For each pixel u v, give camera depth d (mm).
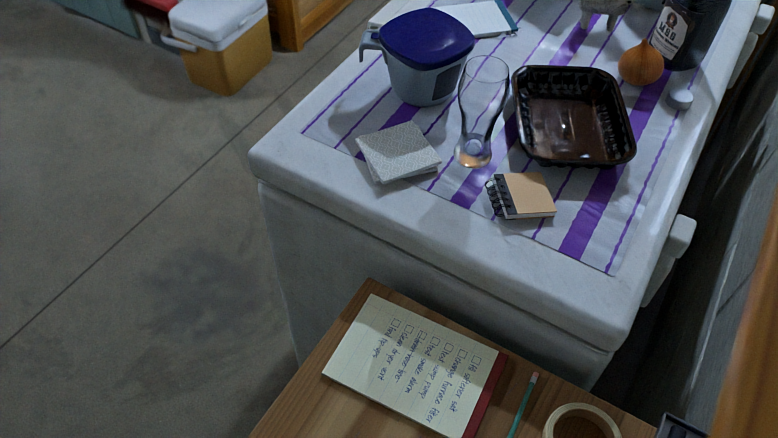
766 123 1482
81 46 2498
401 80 983
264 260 1858
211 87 2320
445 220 873
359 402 806
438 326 871
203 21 2116
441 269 901
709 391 892
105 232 1911
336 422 788
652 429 791
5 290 1773
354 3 2736
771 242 309
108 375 1618
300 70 2432
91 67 2416
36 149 2129
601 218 879
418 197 899
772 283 291
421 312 892
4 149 2126
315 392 813
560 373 897
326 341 860
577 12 1206
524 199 877
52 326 1704
